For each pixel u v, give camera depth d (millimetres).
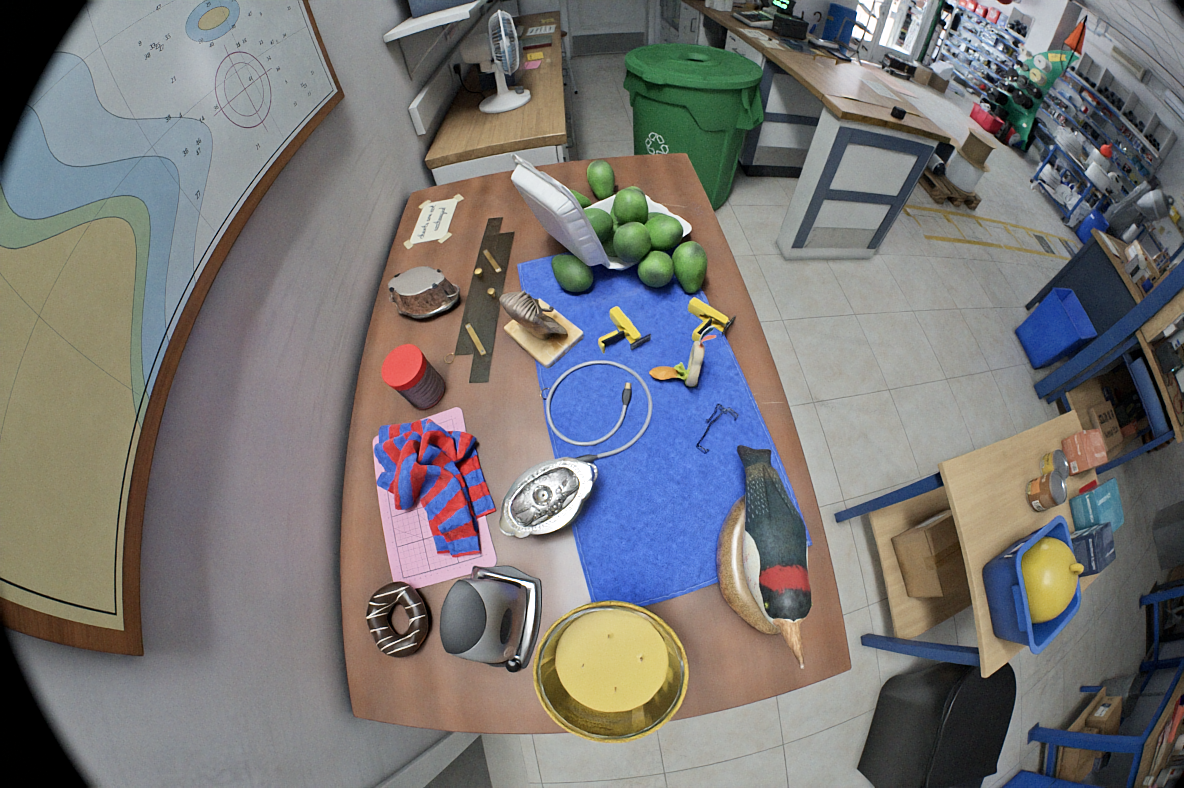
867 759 893
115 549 118
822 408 1603
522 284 729
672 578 503
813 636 463
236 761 150
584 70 3313
